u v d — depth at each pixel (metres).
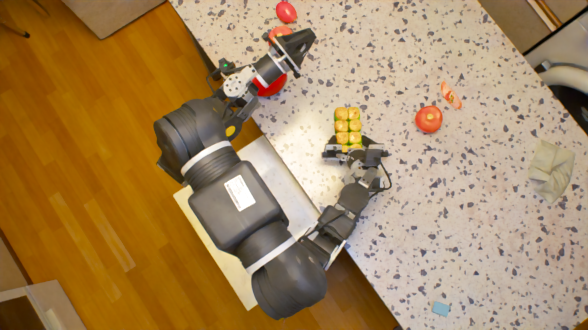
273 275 0.707
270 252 0.713
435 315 1.177
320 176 1.226
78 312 1.857
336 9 1.298
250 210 0.694
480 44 1.289
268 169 1.479
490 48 1.288
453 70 1.277
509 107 1.263
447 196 1.224
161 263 1.891
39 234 1.901
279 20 1.291
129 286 1.875
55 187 1.931
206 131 0.743
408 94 1.264
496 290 1.189
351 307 1.876
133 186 1.936
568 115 1.262
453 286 1.189
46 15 2.012
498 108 1.262
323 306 1.875
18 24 2.036
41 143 1.958
